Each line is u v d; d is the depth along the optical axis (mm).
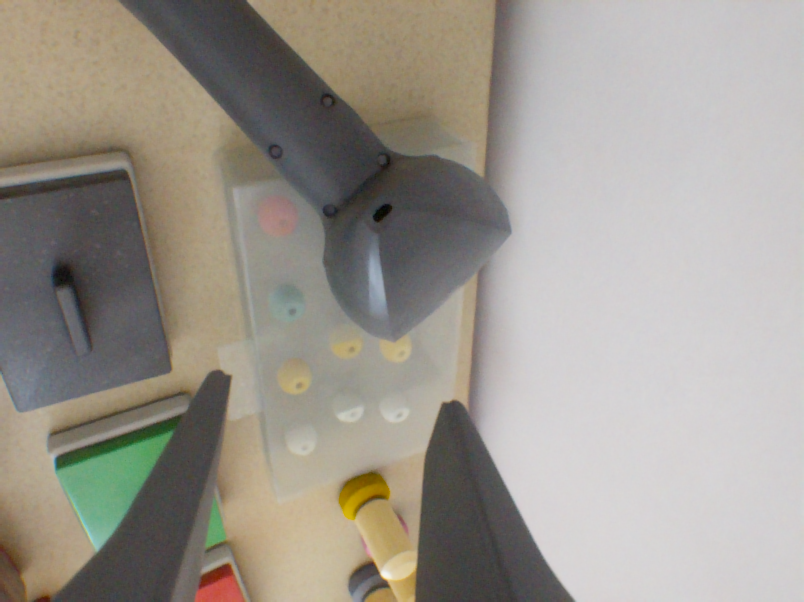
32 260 221
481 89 286
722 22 197
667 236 241
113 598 58
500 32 299
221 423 80
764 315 212
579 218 284
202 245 268
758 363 220
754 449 232
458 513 82
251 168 259
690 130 219
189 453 74
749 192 205
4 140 216
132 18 214
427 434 403
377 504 379
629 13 228
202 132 243
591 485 335
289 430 335
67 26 207
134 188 232
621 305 275
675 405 262
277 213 255
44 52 208
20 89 211
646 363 271
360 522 377
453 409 93
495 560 72
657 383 268
